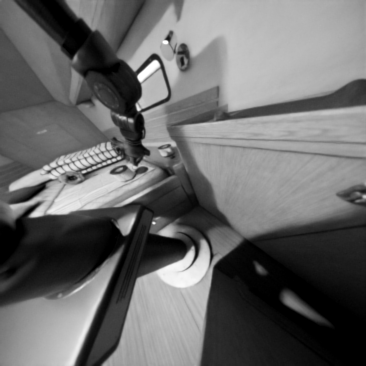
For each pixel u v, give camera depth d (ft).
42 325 0.435
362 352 1.181
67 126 4.485
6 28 1.863
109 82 0.570
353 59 0.744
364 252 0.586
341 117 0.314
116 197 1.570
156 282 2.178
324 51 0.775
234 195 1.188
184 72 1.346
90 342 0.378
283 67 0.924
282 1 0.715
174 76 1.446
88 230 0.565
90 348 0.374
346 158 0.380
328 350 1.091
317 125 0.359
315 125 0.362
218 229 2.679
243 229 1.861
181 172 1.828
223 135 0.670
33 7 0.383
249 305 1.114
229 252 2.239
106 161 2.860
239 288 1.495
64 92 3.322
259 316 0.981
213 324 0.564
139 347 1.612
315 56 0.808
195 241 2.483
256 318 0.908
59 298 0.492
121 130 1.045
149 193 1.735
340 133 0.336
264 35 0.850
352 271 0.750
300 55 0.837
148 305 1.945
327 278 1.054
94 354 0.378
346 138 0.335
